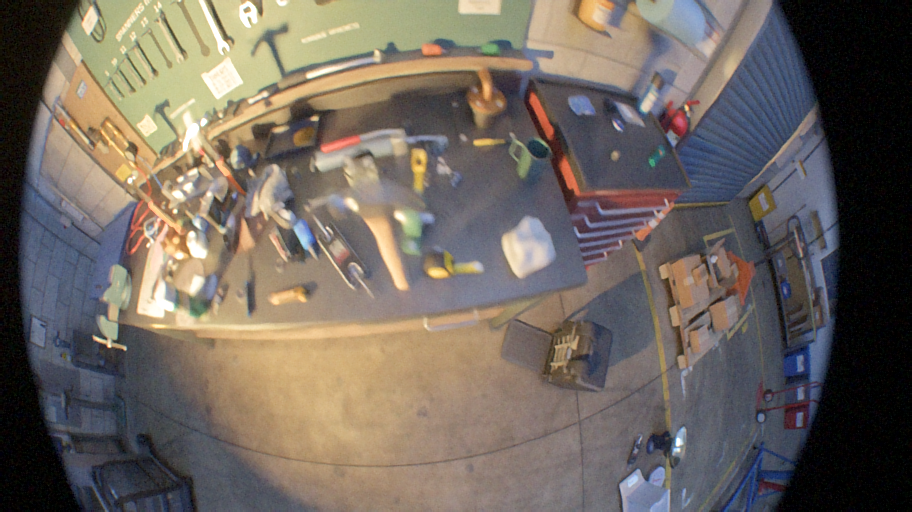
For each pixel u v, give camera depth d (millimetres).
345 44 606
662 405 1102
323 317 547
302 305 558
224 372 1284
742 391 893
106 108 280
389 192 273
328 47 599
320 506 1015
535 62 734
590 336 923
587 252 1000
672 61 569
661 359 1226
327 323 543
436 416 1236
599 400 1195
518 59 630
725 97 523
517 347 1333
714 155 961
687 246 1533
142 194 443
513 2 527
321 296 565
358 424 1219
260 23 452
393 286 571
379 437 1195
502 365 1322
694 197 1535
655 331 1306
